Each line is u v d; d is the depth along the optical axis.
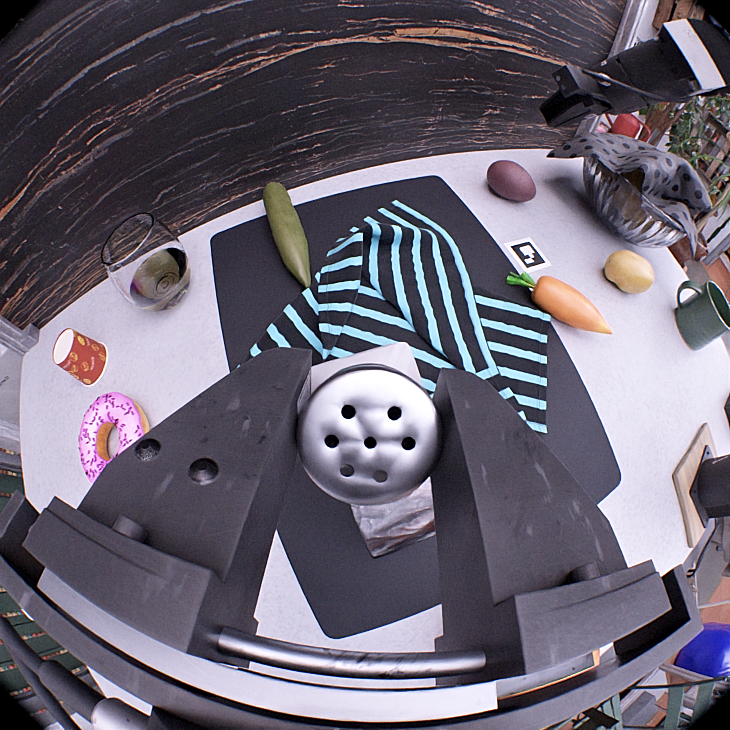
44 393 0.267
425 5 0.173
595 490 0.235
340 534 0.229
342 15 0.173
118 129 0.181
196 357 0.289
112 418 0.229
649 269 0.280
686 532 0.198
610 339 0.300
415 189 0.379
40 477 0.224
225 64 0.184
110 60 0.106
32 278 0.237
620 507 0.227
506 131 0.405
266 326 0.299
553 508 0.051
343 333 0.295
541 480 0.058
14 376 0.390
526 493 0.054
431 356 0.286
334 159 0.367
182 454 0.053
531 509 0.051
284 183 0.370
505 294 0.316
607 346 0.297
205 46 0.153
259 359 0.086
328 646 0.189
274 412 0.068
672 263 0.367
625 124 0.672
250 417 0.065
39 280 0.249
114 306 0.316
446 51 0.243
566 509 0.050
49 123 0.113
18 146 0.100
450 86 0.300
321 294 0.297
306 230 0.347
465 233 0.349
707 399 0.267
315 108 0.282
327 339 0.270
